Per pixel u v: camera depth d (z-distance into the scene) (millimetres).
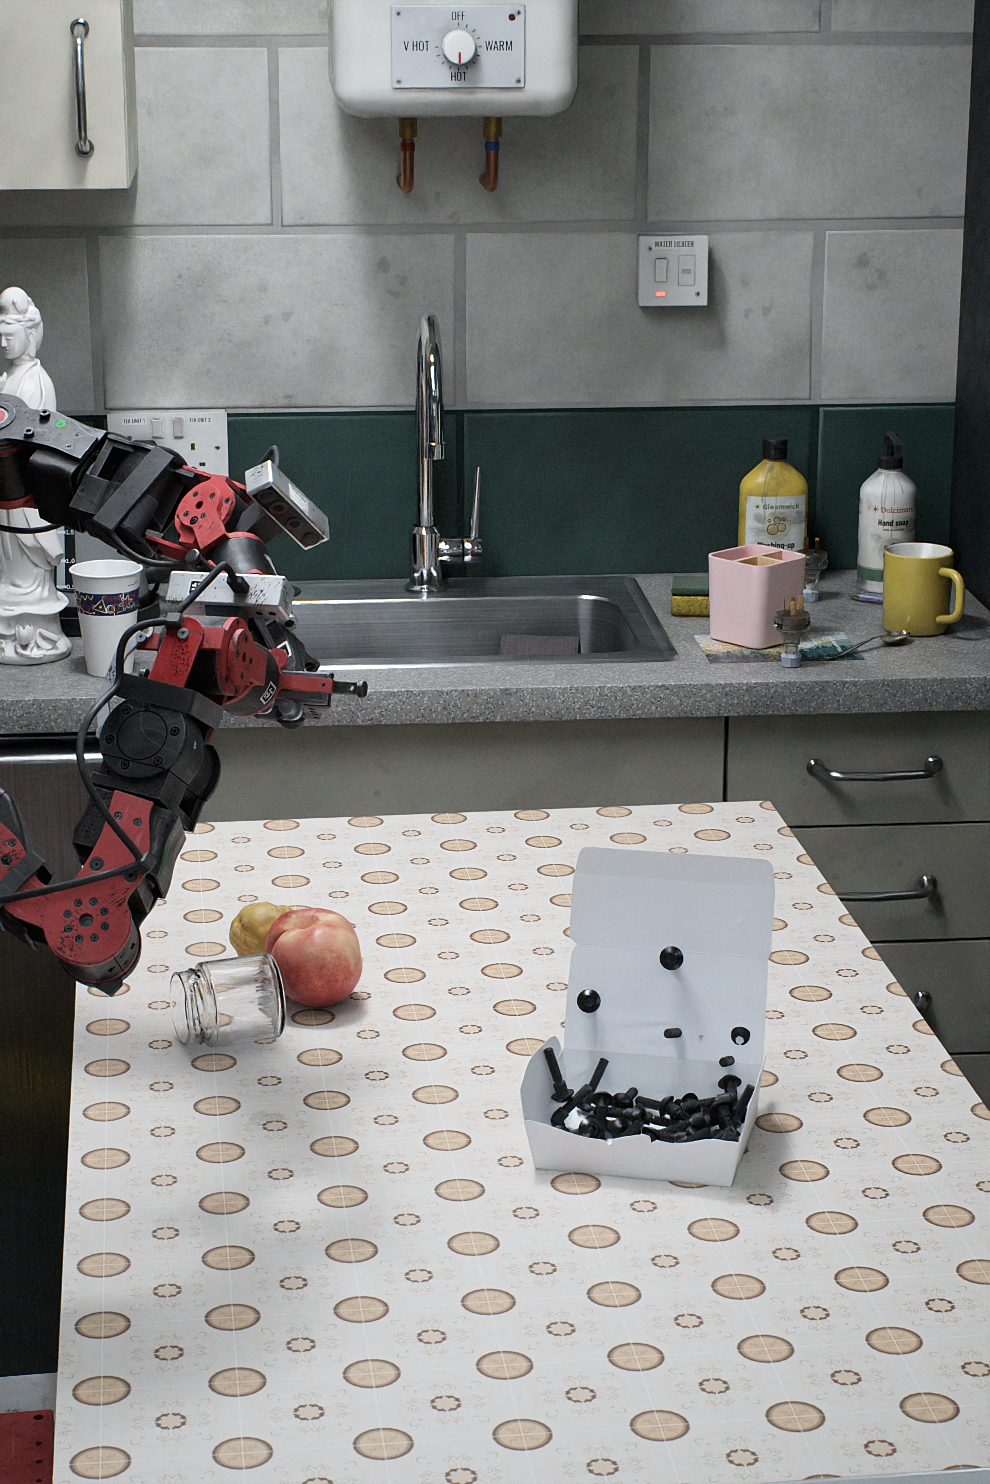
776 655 3208
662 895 2232
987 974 3275
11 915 1971
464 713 3086
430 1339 1876
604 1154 2107
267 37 3366
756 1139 2177
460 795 3155
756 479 3478
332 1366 1841
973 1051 3303
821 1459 1732
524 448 3537
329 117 3398
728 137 3446
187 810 1994
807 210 3480
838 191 3477
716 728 3158
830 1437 1757
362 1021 2405
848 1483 1715
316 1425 1770
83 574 3133
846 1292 1939
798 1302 1925
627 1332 1885
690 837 2874
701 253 3443
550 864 2794
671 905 2231
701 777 3174
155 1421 1775
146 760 1939
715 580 3247
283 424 3502
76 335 3449
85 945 1902
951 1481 1723
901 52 3434
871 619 3369
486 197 3442
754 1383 1820
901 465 3471
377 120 3404
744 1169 2126
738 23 3407
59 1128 3188
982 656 3206
